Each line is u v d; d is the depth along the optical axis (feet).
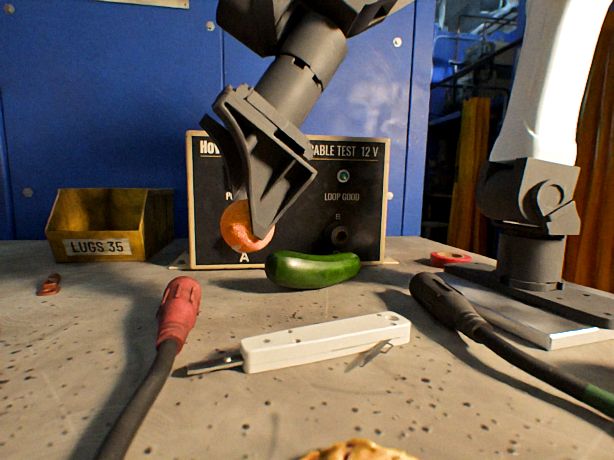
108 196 2.375
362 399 0.657
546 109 1.053
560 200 1.049
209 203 1.551
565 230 1.061
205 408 0.625
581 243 10.182
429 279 1.141
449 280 1.349
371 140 1.627
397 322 0.895
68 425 0.577
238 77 2.658
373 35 2.771
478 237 14.984
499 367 0.781
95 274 1.531
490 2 20.975
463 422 0.596
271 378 0.725
